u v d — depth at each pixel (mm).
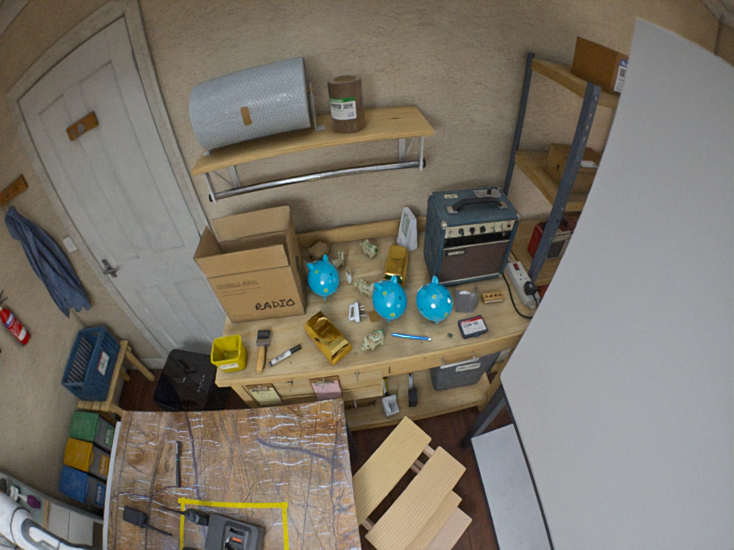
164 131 890
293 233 1032
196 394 1314
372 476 968
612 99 637
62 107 671
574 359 579
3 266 790
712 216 214
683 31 663
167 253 1279
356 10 766
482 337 1008
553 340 662
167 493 777
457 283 1146
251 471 864
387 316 1016
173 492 784
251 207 1207
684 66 194
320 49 839
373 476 968
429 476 953
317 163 1126
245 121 750
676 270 294
